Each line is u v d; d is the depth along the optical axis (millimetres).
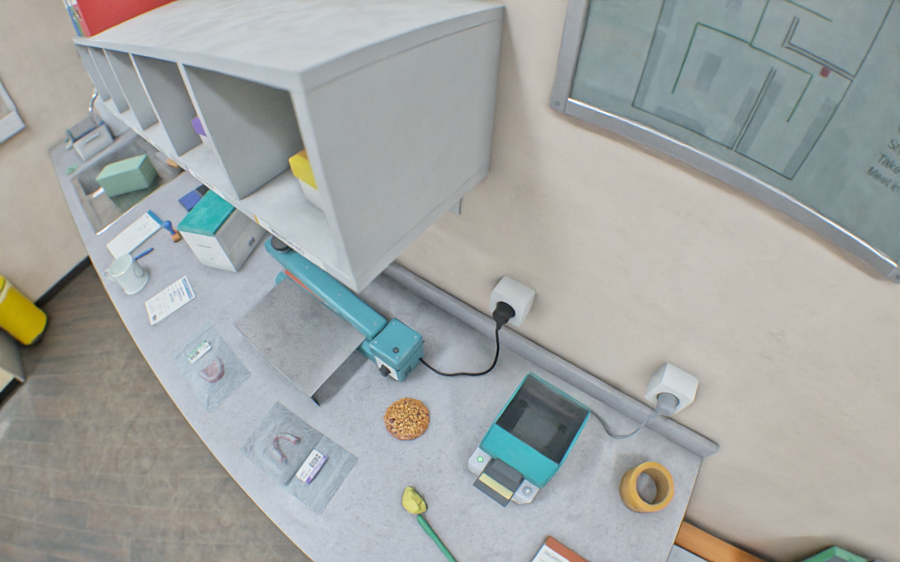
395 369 700
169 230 978
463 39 325
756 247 355
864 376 331
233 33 297
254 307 792
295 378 690
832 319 331
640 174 396
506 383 762
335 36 257
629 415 703
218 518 1222
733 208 347
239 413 690
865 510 438
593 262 531
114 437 1365
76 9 476
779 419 477
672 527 561
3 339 1457
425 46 288
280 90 428
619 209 446
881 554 460
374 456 657
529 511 598
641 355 597
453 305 829
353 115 265
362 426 694
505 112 450
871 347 307
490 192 563
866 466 393
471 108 405
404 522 582
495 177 536
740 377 484
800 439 468
